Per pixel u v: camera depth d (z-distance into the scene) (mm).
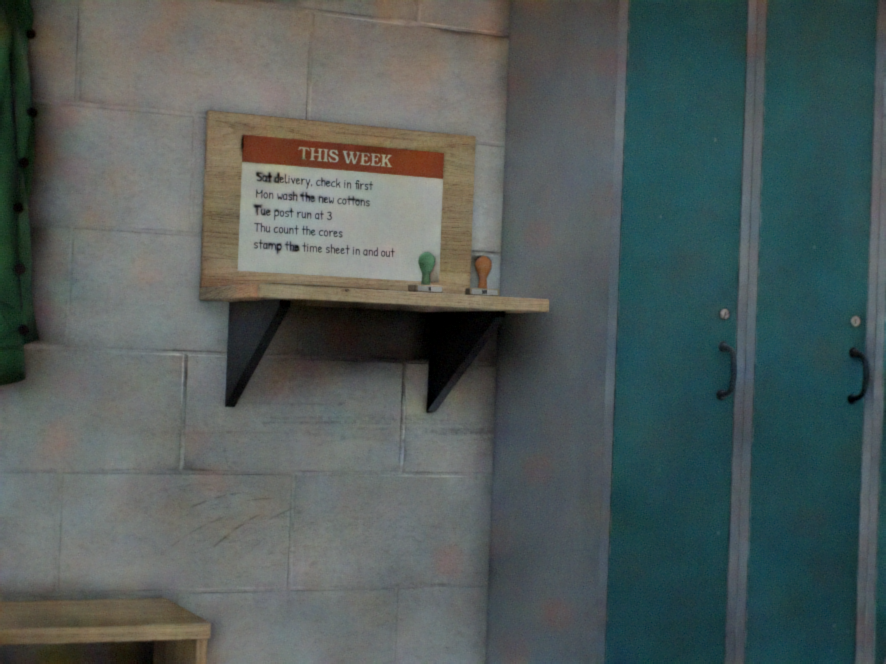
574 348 3174
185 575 3210
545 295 3289
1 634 2771
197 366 3220
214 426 3233
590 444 3103
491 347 3474
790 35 3229
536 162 3348
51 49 3107
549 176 3295
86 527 3133
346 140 3327
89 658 3135
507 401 3420
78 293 3127
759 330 3200
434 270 3403
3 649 3071
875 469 3311
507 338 3432
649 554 3101
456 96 3442
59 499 3112
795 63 3234
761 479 3202
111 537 3152
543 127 3327
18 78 2948
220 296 3089
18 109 2939
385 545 3378
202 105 3224
